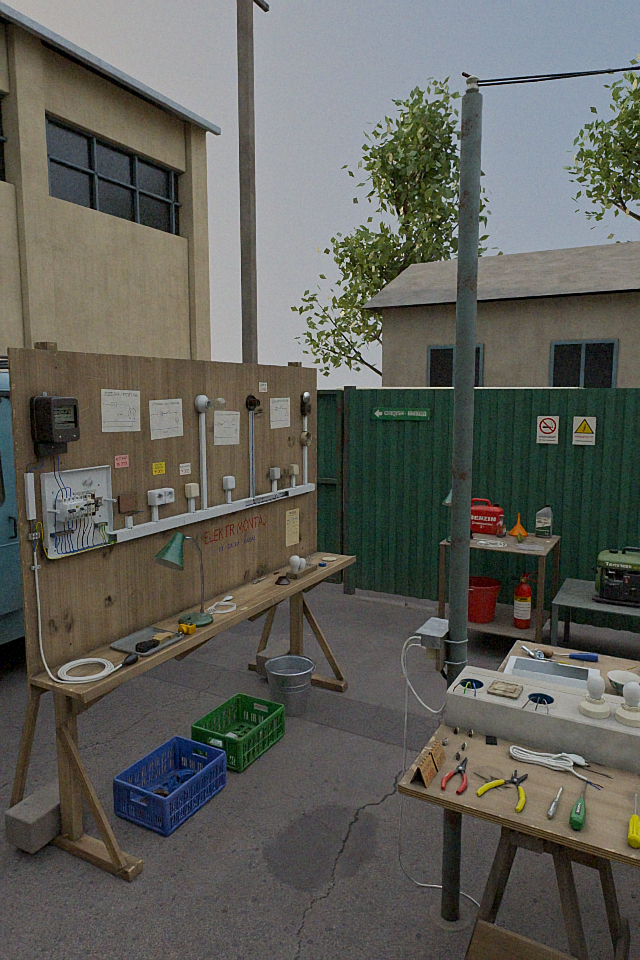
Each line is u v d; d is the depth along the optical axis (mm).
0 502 3874
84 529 2444
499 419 4912
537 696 1787
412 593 5441
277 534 3655
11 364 2139
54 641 2358
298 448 3801
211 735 3088
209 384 3046
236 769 3036
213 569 3159
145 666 2391
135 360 2624
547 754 1633
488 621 4455
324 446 5738
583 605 4022
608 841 1341
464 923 2174
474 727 1771
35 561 2254
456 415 1981
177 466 2885
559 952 1455
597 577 4111
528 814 1428
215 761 2847
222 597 3167
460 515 2008
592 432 4603
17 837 2470
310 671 3566
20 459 2190
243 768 3045
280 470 3642
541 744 1686
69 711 2454
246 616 2950
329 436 5719
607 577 4038
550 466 4772
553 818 1414
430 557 5325
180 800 2822
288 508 3743
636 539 4556
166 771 3006
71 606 2416
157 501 2727
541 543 4377
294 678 3521
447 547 5227
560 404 4707
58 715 2470
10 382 2145
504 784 1537
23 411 2189
